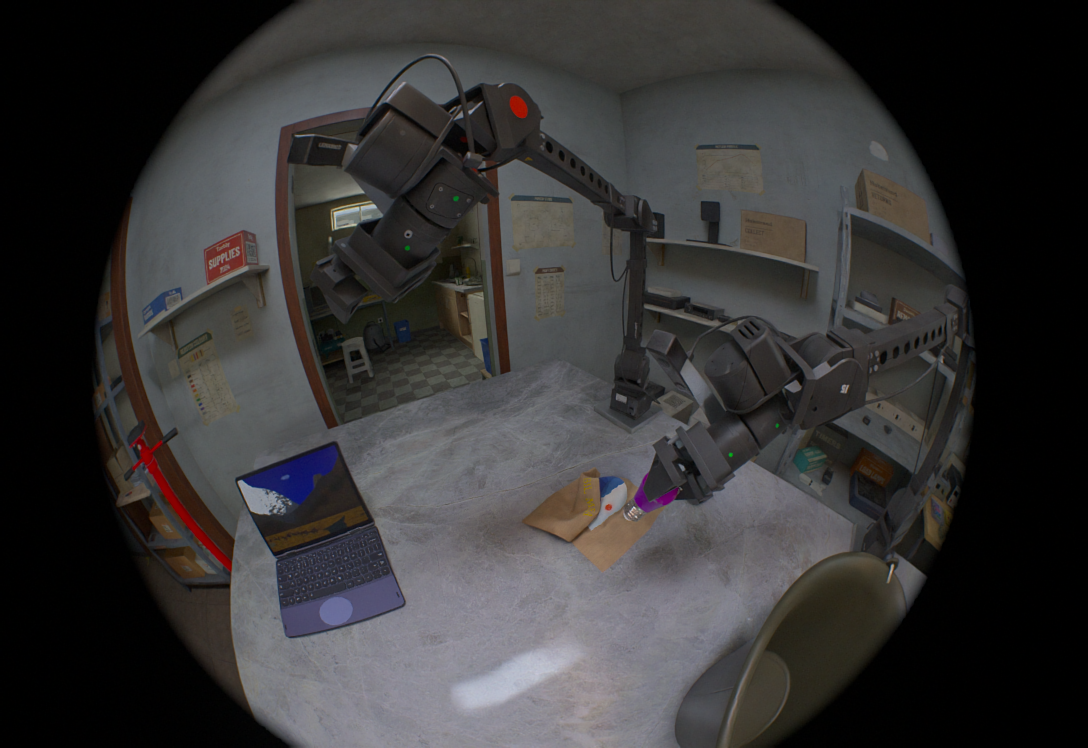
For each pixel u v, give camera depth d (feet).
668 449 0.761
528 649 0.881
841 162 1.226
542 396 3.055
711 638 0.741
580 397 2.999
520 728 0.460
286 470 1.218
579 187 1.096
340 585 1.033
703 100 2.733
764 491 1.527
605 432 2.432
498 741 0.378
